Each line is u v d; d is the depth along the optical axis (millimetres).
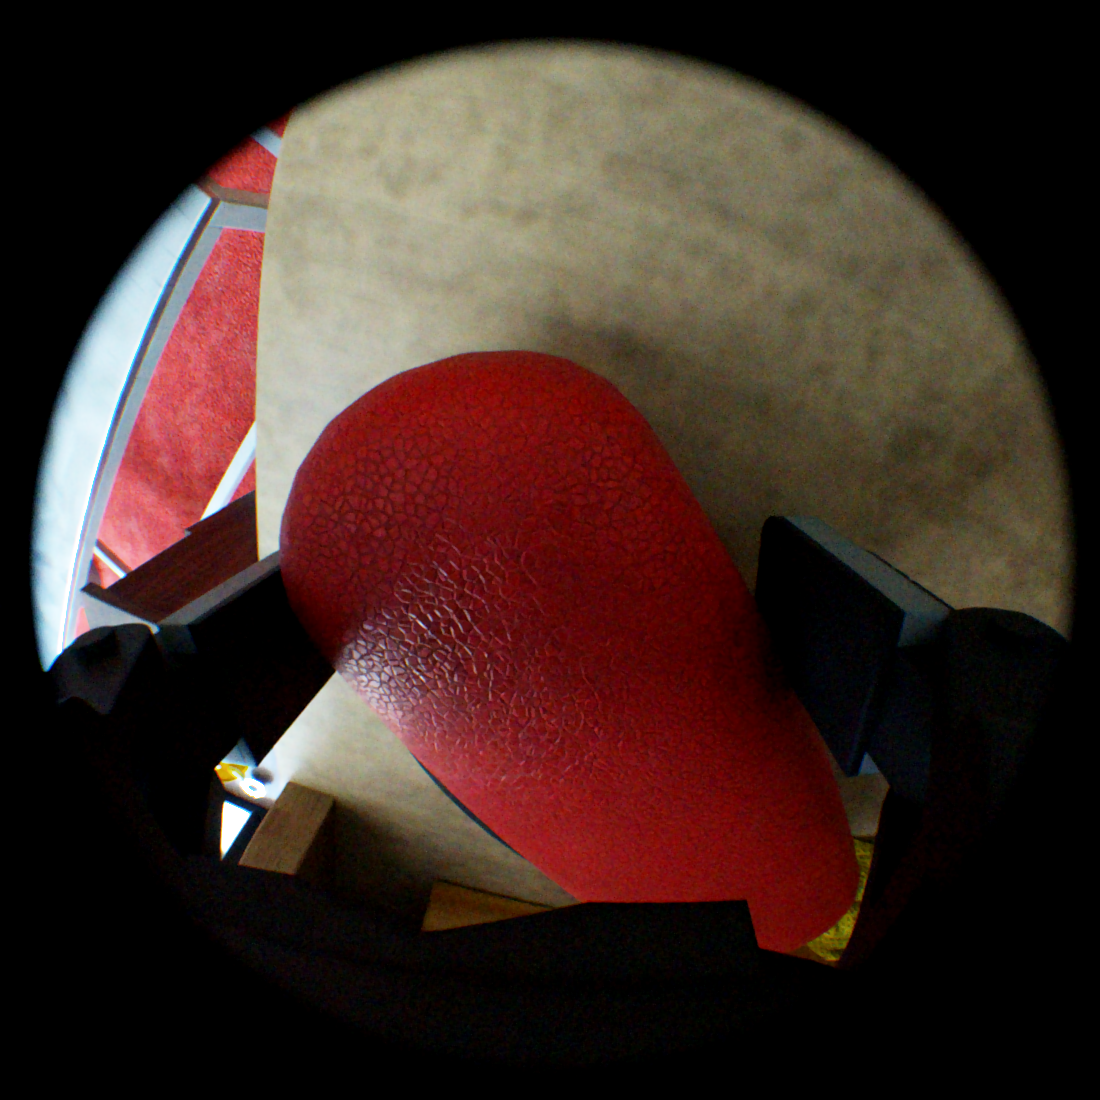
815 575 58
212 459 979
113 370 378
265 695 60
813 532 64
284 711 63
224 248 757
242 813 635
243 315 818
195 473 1001
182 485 1021
